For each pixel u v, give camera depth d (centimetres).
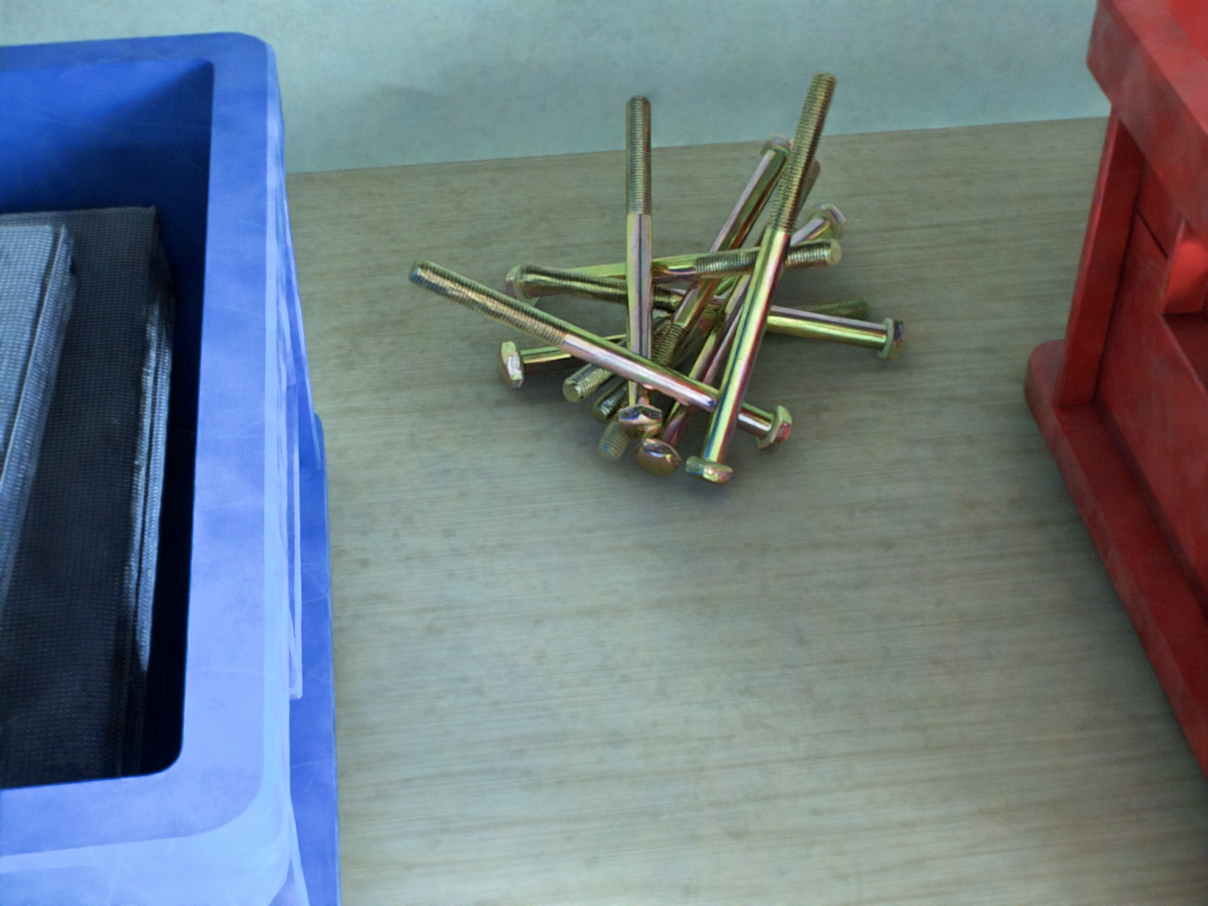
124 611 43.2
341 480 65.9
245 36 55.3
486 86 83.8
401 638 60.2
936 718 57.7
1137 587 58.5
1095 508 61.5
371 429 68.0
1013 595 61.7
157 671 50.2
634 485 65.7
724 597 61.6
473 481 65.9
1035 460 66.8
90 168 56.0
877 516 64.6
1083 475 62.4
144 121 55.3
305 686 55.0
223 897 34.3
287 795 36.7
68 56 54.3
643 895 52.7
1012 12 84.9
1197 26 58.0
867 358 71.2
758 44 84.2
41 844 33.2
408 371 70.6
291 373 52.4
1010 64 86.6
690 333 67.8
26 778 38.1
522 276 68.1
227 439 41.5
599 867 53.5
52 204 56.7
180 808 33.8
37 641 40.9
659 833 54.4
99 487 44.6
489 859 53.7
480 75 83.4
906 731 57.3
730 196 79.6
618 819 54.7
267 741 35.0
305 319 73.0
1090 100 88.5
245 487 40.3
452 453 67.0
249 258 46.7
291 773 52.5
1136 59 55.0
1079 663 59.4
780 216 64.3
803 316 69.7
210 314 45.0
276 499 40.5
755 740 57.0
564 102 84.8
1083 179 80.6
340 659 59.5
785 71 85.3
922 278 75.1
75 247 52.3
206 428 41.8
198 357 61.1
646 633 60.4
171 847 33.2
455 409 68.9
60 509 44.0
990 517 64.5
